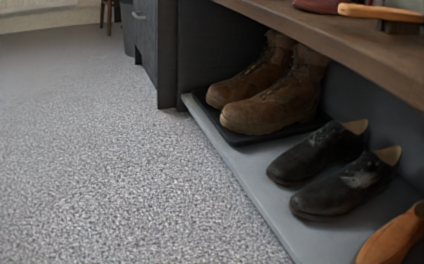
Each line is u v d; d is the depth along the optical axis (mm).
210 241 614
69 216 653
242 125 830
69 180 762
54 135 941
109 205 696
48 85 1268
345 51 333
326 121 915
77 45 1760
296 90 840
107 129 987
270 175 672
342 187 576
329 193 576
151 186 764
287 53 956
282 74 979
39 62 1512
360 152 737
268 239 616
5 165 788
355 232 532
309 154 685
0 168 774
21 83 1280
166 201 719
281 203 621
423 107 236
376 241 458
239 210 696
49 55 1607
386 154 653
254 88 972
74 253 563
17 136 921
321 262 478
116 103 1144
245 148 799
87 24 2212
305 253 500
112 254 572
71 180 763
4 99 1141
